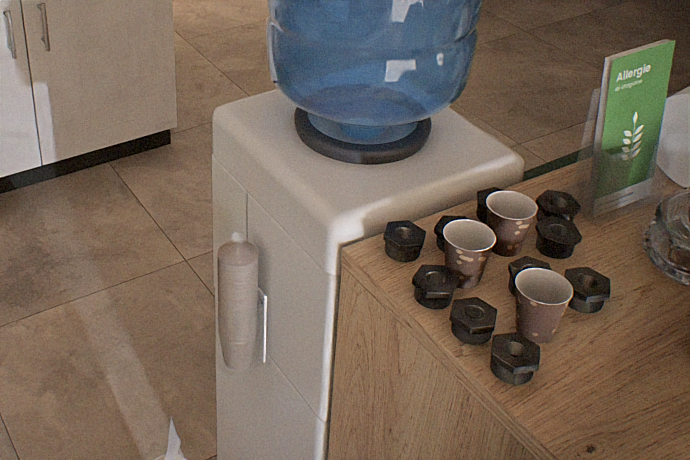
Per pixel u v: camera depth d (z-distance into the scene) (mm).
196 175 2916
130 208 2775
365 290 1106
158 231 2680
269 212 1274
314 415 1315
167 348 2291
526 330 992
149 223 2712
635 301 1049
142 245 2628
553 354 982
